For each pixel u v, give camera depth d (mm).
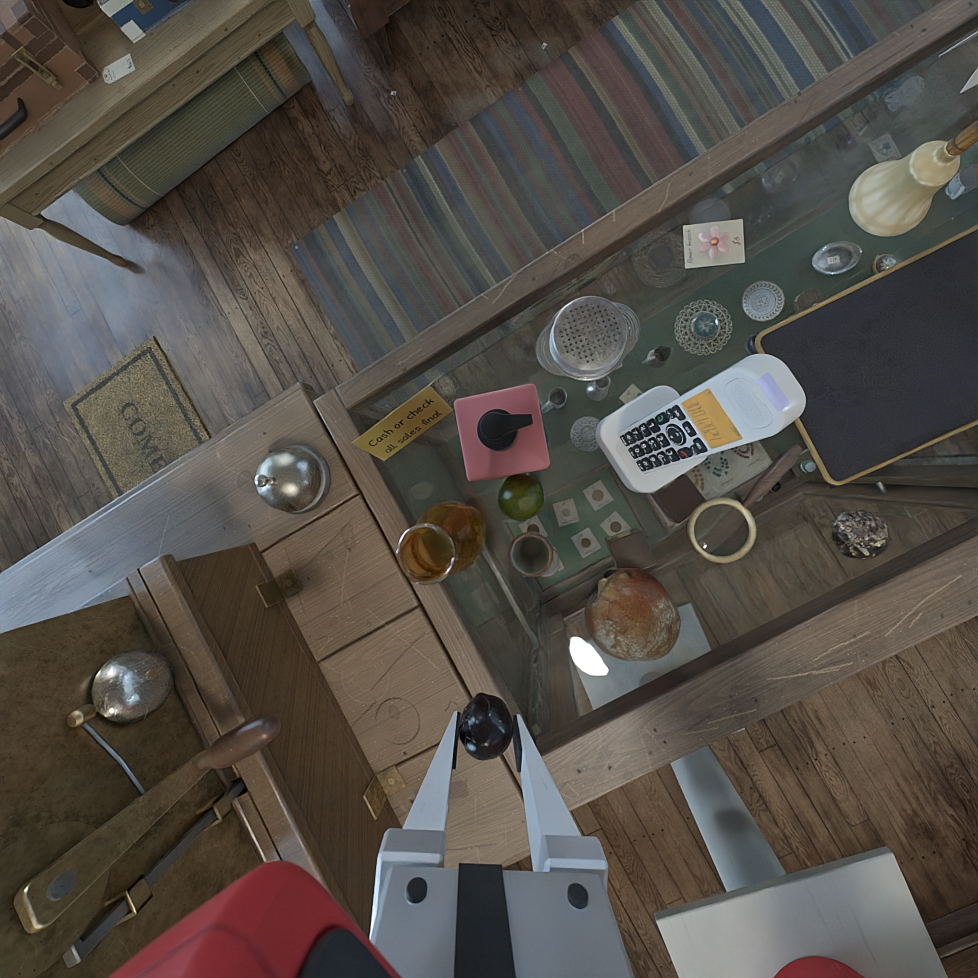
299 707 443
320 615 501
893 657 1258
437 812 147
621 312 436
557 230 1379
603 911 109
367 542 495
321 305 1479
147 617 381
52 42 1005
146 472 1547
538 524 993
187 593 386
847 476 426
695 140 1329
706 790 842
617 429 429
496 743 201
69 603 542
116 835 264
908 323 416
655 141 1344
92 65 1085
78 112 1108
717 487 947
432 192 1430
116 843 262
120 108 1108
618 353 436
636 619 399
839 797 1273
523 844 471
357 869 405
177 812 330
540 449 346
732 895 552
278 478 453
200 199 1539
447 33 1432
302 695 455
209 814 336
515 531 1001
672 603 417
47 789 273
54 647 314
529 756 187
